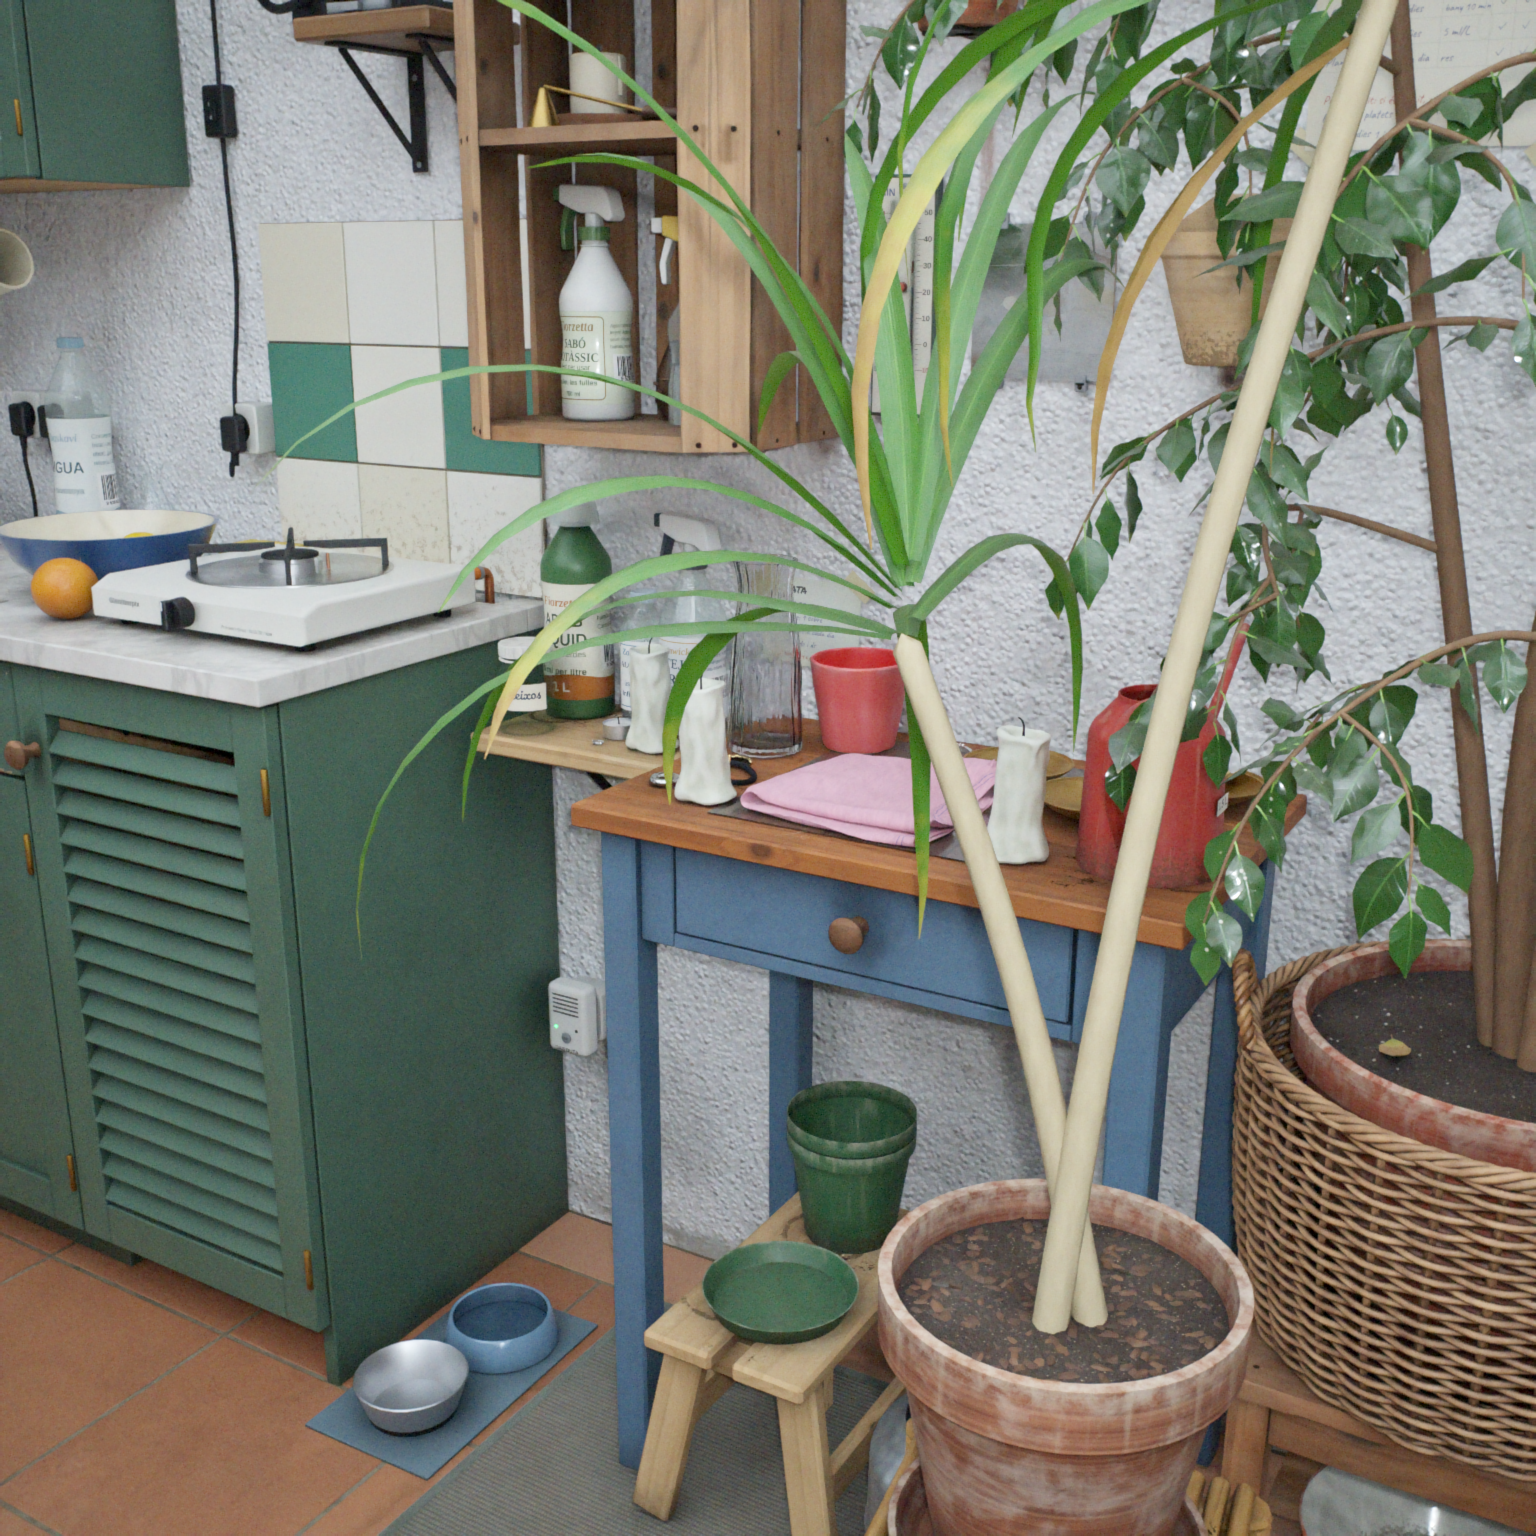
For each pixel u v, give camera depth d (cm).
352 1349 195.8
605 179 187.1
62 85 202.0
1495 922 131.3
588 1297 212.2
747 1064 209.6
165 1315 207.9
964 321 88.8
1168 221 81.3
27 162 199.9
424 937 196.2
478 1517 173.9
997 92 66.6
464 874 200.9
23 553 200.5
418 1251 203.9
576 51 184.9
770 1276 173.8
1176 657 86.2
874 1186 175.1
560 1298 212.0
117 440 240.6
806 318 79.8
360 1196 193.1
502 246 181.3
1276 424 82.9
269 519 228.8
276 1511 175.1
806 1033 197.1
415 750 92.3
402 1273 201.8
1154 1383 89.3
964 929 143.8
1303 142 105.6
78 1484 178.6
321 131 207.6
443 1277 208.9
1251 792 159.3
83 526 220.0
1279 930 169.8
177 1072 191.9
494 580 209.7
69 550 198.3
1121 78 86.6
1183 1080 179.5
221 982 185.6
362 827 184.4
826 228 171.4
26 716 189.9
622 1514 174.4
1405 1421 123.1
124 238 229.8
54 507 251.4
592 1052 214.4
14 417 241.6
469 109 167.2
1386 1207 118.8
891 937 147.8
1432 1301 118.9
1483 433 148.8
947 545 178.2
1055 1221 95.7
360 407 214.0
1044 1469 92.0
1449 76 142.8
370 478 216.1
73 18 201.9
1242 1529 107.9
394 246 204.8
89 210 231.9
